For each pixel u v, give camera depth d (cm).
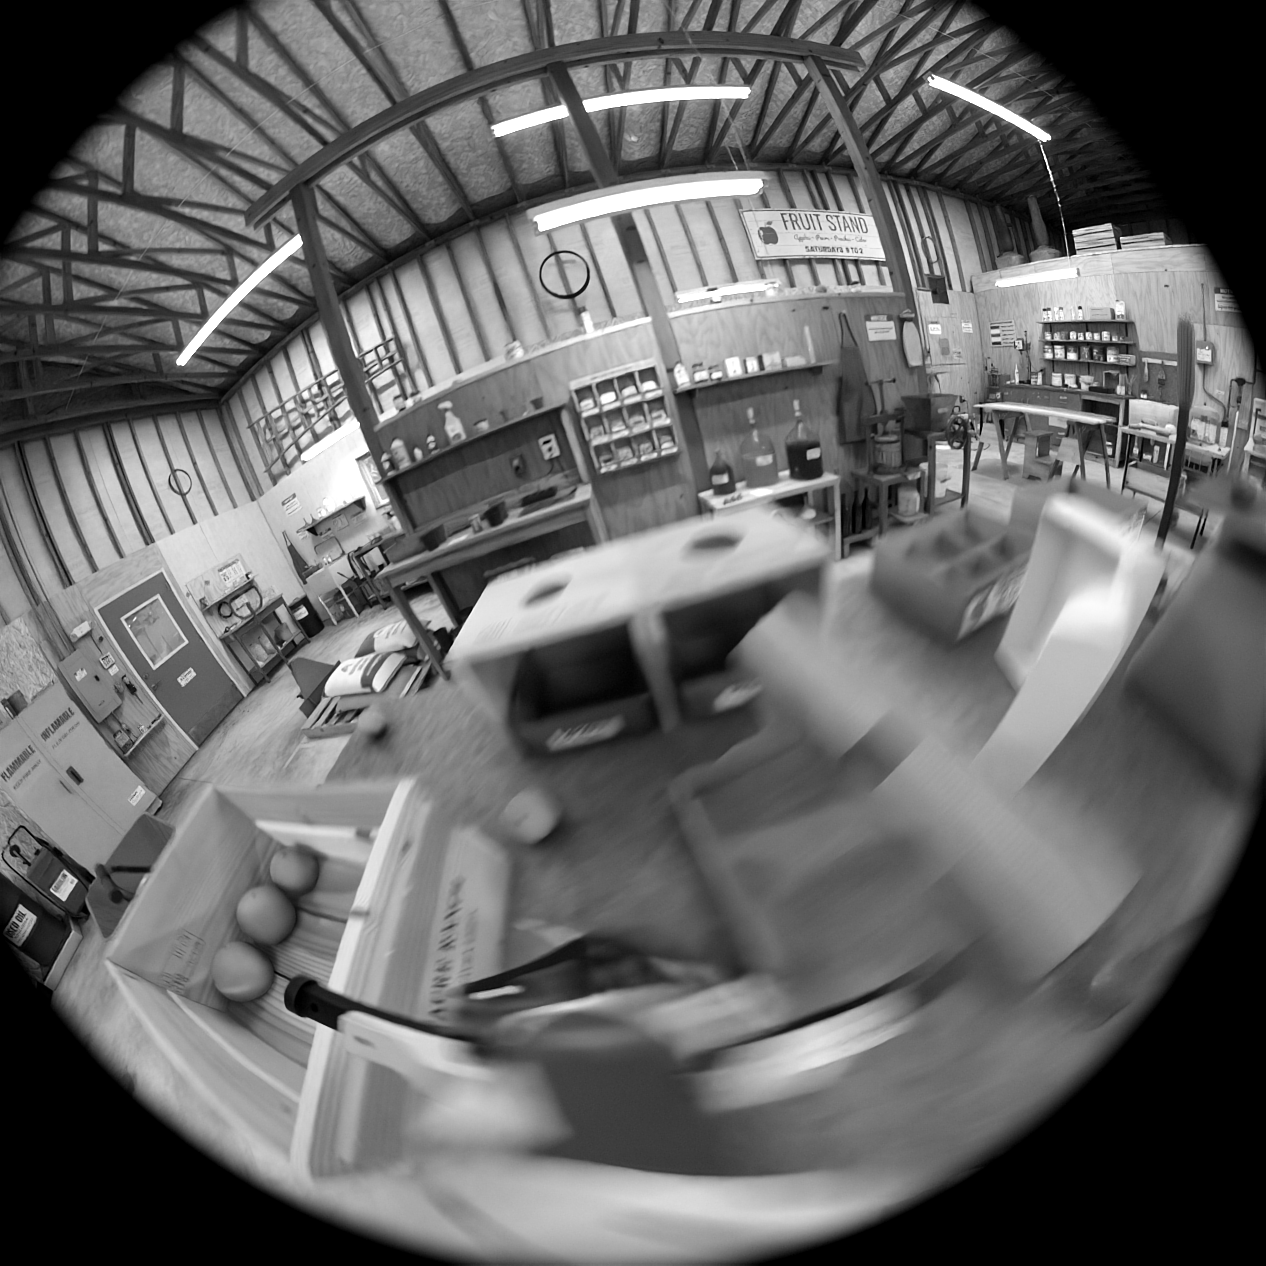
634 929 23.6
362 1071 5.6
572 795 39.5
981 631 35.4
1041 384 222.0
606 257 311.0
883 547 47.2
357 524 442.0
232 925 19.4
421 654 245.0
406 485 224.5
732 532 45.1
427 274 305.5
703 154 230.2
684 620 58.7
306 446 391.1
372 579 453.6
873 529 203.4
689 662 54.5
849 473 226.2
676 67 105.5
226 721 281.6
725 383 200.2
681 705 47.6
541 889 29.1
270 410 358.1
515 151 194.5
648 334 186.2
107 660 152.0
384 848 18.7
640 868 29.1
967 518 48.3
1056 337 172.9
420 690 230.8
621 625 59.1
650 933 22.9
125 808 113.0
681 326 183.5
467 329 345.0
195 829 22.2
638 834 32.6
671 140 194.1
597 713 41.5
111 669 155.5
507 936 24.8
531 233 291.9
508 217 274.2
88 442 132.7
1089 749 14.7
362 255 257.6
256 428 366.5
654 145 212.2
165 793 171.4
